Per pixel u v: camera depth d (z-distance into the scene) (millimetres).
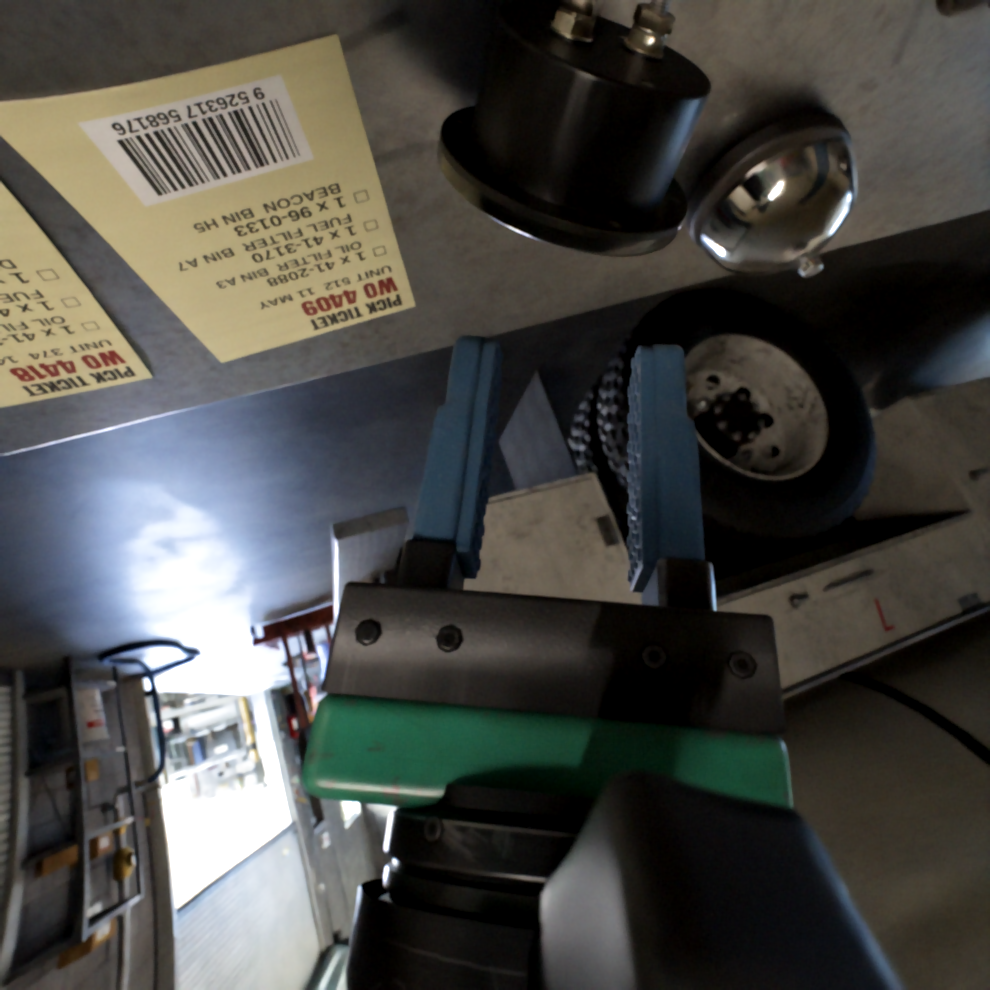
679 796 50
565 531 1926
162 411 352
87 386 309
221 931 6253
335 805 12632
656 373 144
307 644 5371
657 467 133
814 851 50
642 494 130
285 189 241
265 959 7070
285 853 8632
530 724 101
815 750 2176
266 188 238
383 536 2076
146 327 287
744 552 2237
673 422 138
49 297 252
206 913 6019
